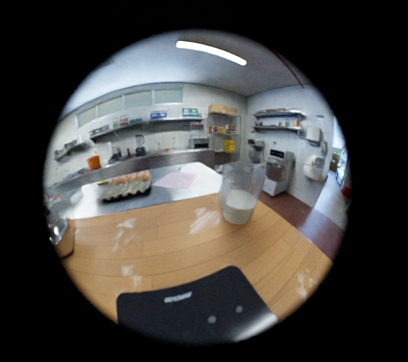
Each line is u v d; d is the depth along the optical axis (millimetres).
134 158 1638
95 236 190
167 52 630
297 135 1357
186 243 213
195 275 145
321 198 1463
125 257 162
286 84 938
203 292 99
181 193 426
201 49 604
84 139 1364
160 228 254
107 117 1455
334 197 1314
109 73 592
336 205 1013
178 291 100
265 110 1918
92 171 1333
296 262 116
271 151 1668
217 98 2148
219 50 612
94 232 202
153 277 135
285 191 2002
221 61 902
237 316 58
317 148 982
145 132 2013
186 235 234
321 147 853
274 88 1319
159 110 1795
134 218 284
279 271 117
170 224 268
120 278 115
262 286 104
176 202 367
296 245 152
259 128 2357
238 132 2804
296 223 1080
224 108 2017
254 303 69
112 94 1225
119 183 484
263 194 1961
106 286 87
